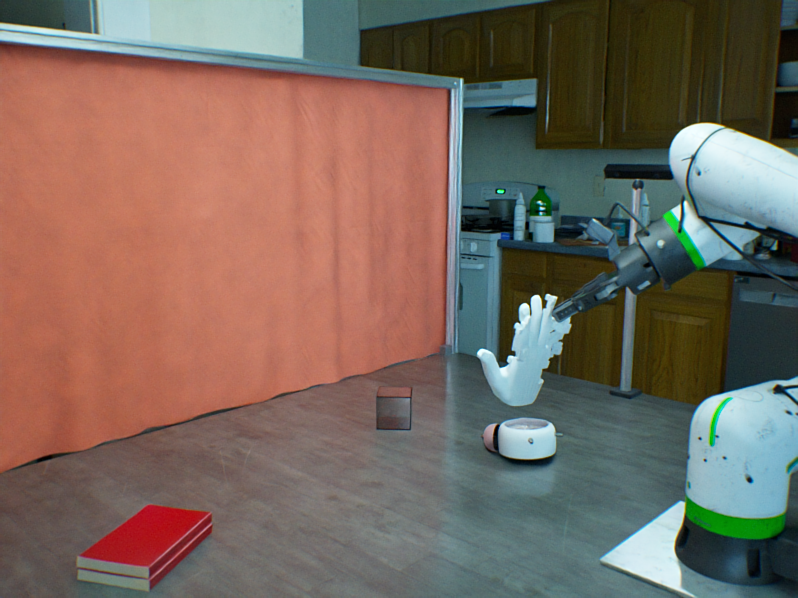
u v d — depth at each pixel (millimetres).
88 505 1336
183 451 1582
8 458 1485
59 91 1474
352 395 1960
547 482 1440
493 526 1267
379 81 2037
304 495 1380
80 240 1542
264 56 1743
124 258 1609
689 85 3652
